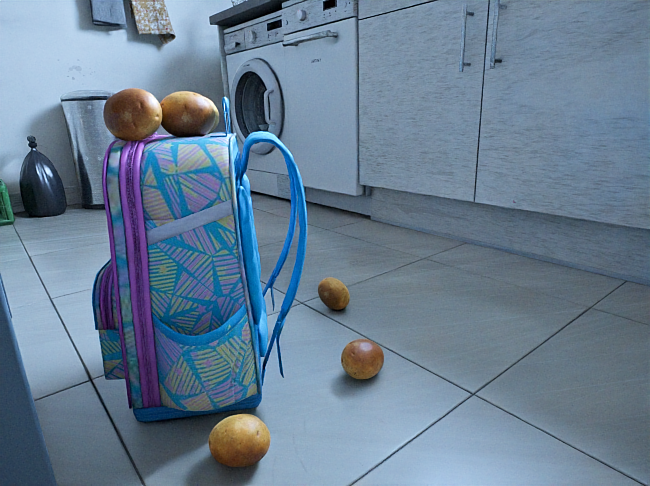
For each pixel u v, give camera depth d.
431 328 0.874
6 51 1.962
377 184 1.588
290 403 0.664
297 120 1.863
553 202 1.111
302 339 0.850
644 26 0.894
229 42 2.225
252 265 0.598
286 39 1.803
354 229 1.610
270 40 1.946
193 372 0.559
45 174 1.951
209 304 0.579
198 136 0.600
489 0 1.133
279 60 1.933
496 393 0.671
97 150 2.032
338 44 1.574
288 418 0.632
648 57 0.899
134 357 0.586
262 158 2.223
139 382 0.599
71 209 2.134
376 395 0.677
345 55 1.558
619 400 0.646
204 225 0.547
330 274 1.178
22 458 0.429
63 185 2.217
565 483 0.509
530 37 1.070
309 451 0.570
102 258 1.376
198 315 0.581
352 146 1.631
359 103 1.571
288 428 0.612
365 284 1.103
